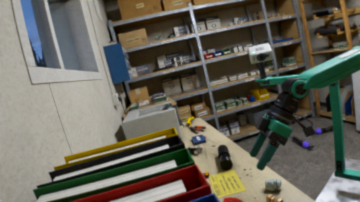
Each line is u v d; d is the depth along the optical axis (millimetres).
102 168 349
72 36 1245
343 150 745
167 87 2927
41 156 432
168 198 220
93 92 1042
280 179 680
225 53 2685
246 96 3262
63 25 1227
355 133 2186
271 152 501
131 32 2498
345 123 2506
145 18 2431
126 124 1267
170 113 1291
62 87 657
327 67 489
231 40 3119
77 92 795
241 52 2683
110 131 1193
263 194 631
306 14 3186
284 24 3080
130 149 412
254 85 3265
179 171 278
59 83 640
